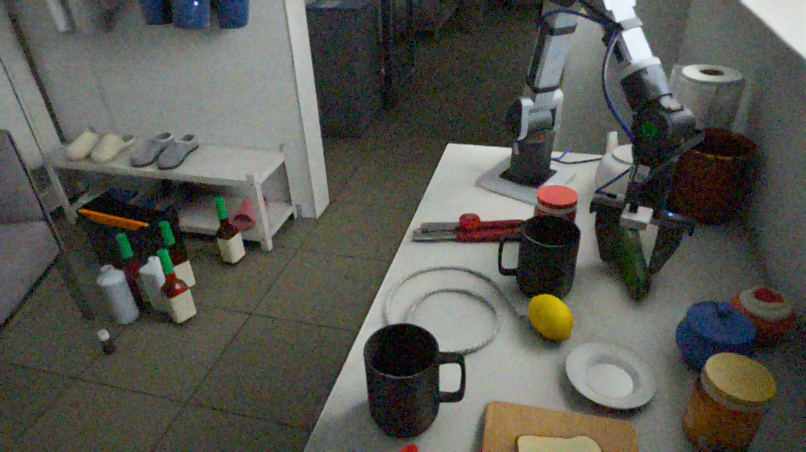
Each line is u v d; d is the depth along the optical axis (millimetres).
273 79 2164
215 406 1631
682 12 1667
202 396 1664
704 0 1492
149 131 2473
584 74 1840
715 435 594
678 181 995
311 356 1783
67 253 2330
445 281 890
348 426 667
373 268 2159
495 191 1120
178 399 1658
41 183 2552
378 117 3449
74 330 1931
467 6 5008
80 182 2865
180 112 2371
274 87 2182
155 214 2174
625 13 805
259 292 2064
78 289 1898
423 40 4904
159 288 1924
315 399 1638
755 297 735
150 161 2252
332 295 2033
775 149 906
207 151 2343
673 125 759
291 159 2347
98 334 1788
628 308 820
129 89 2378
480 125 3281
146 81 2331
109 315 1989
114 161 2297
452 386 711
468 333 790
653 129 771
